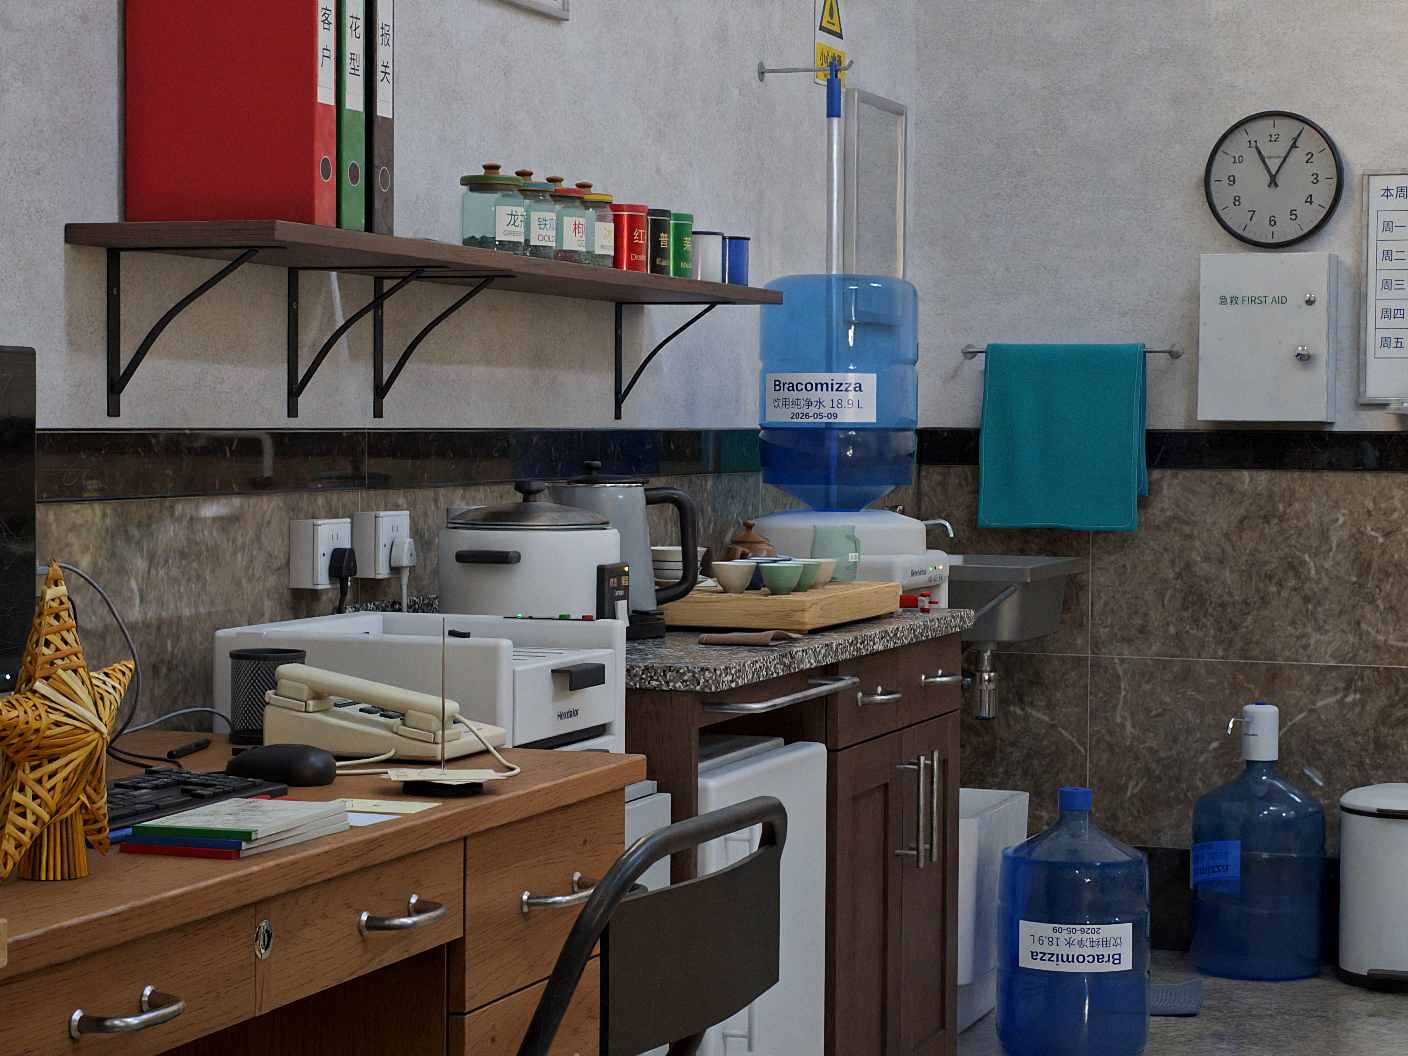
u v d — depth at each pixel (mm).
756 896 2446
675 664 3619
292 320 3690
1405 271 5942
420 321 4042
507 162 4306
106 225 3185
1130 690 6159
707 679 3581
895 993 4409
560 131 4489
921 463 6301
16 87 3114
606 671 3484
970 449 6251
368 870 2526
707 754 3878
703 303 4661
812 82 5639
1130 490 6079
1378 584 5976
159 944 2203
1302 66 6016
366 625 3577
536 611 3723
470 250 3573
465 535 3748
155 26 3280
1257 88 6048
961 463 6259
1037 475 6144
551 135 4457
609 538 3786
